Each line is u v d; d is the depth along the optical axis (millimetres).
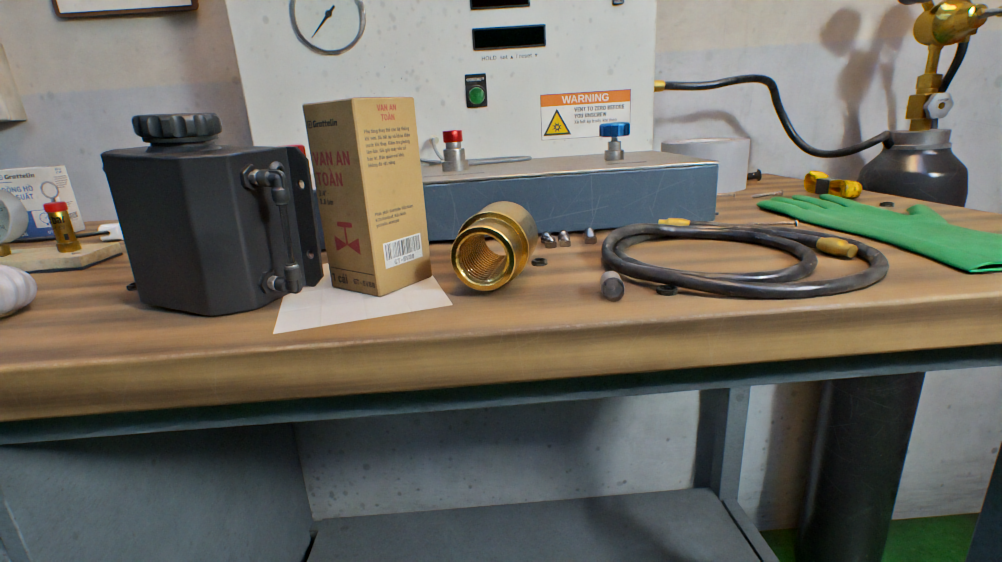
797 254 424
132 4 811
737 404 1024
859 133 937
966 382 1117
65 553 474
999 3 877
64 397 327
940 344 341
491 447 1118
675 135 925
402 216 406
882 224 500
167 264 378
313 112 382
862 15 874
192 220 354
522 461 1133
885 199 642
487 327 330
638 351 333
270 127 712
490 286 381
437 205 547
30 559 440
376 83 700
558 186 546
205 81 865
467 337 325
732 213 620
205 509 707
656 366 337
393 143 388
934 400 1128
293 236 419
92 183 909
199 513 692
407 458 1118
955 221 512
